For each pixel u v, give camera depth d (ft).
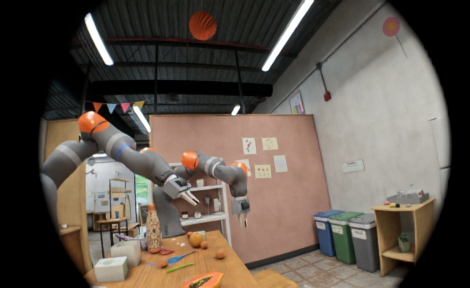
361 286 5.336
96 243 14.546
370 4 6.907
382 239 5.798
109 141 2.576
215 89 11.715
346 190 9.148
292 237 9.211
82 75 8.175
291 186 9.849
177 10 8.311
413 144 5.894
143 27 8.969
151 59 11.564
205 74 13.996
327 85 9.987
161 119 8.663
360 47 7.653
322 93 10.433
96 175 22.291
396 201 5.782
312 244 9.438
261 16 9.464
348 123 8.814
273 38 11.087
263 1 8.498
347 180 9.066
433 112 5.071
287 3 8.743
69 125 7.378
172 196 2.435
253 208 8.978
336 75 9.276
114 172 23.079
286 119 10.746
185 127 8.916
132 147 2.708
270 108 17.765
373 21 6.757
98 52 9.727
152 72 12.737
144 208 20.965
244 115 9.996
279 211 9.331
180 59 12.075
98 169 22.528
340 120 9.301
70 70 7.068
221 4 8.446
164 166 2.586
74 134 7.380
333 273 6.671
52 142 6.962
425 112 5.365
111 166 23.122
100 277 1.887
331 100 9.801
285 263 8.384
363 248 6.381
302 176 10.186
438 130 3.632
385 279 5.256
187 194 2.643
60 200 6.604
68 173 2.302
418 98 5.557
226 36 10.501
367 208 7.932
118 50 10.156
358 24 7.526
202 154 4.240
